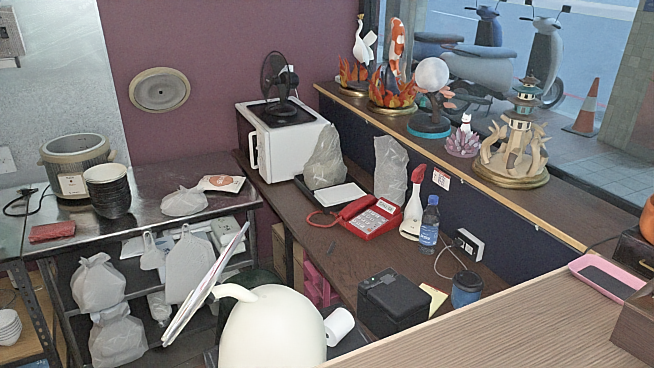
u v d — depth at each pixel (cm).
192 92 231.1
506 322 97.4
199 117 238.3
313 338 91.7
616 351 90.9
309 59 252.4
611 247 123.0
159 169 230.6
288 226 189.5
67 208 196.4
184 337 223.0
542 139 151.5
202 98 234.7
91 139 211.6
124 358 202.9
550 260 138.6
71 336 195.0
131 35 207.7
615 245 123.8
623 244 115.0
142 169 230.3
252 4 226.0
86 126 215.3
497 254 158.6
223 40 227.1
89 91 209.5
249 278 208.4
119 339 197.8
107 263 193.1
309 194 204.2
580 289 107.1
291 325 88.8
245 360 88.2
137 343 203.0
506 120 160.5
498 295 104.9
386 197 196.6
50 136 210.2
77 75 204.6
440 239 180.0
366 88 237.8
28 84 197.6
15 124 201.8
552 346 91.8
